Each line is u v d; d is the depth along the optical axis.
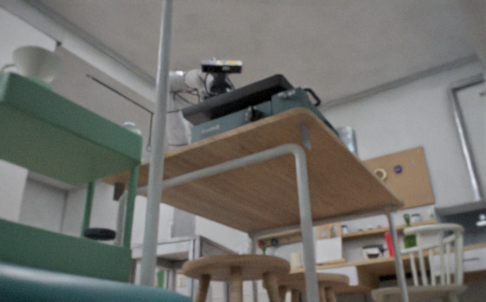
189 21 2.914
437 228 1.993
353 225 3.424
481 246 2.336
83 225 1.123
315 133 1.008
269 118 0.961
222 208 1.520
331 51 3.262
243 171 1.211
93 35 3.028
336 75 3.549
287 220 1.684
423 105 3.461
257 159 1.006
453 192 3.097
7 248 0.725
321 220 1.655
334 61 3.376
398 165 3.356
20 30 2.510
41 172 1.096
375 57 3.347
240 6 2.813
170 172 1.202
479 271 2.362
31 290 0.345
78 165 1.062
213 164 1.159
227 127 1.085
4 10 2.439
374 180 1.303
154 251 0.701
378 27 3.035
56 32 2.733
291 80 3.593
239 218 1.641
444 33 3.106
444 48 3.265
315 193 1.399
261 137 1.019
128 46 3.148
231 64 1.261
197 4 2.787
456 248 2.018
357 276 2.680
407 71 3.529
